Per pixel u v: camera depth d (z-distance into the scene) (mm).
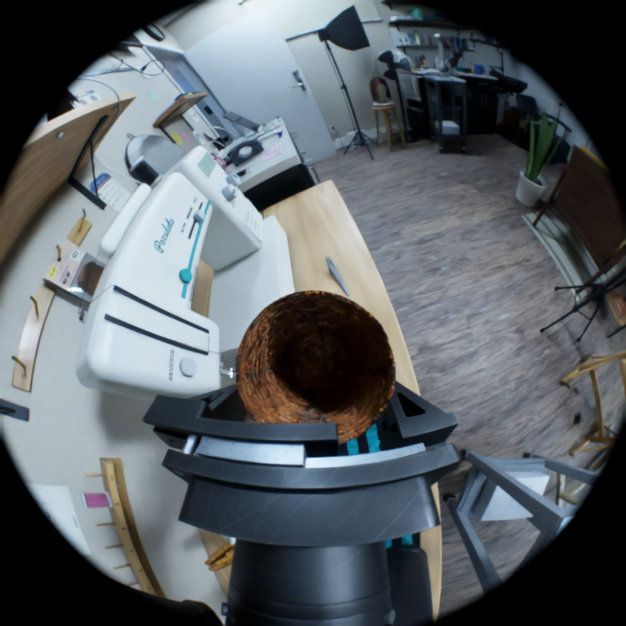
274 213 549
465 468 627
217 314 365
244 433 61
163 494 257
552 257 713
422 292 1075
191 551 202
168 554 153
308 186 640
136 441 273
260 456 56
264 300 330
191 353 161
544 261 746
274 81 1098
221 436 61
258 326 110
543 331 646
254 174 521
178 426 62
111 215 330
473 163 1240
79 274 221
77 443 148
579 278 552
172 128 572
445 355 903
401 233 1273
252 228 347
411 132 1760
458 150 1370
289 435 61
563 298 619
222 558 131
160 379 123
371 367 116
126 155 342
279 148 552
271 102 1318
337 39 604
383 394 101
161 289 150
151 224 148
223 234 324
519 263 843
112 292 102
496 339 801
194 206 218
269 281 342
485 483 429
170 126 557
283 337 135
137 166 184
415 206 1311
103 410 233
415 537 152
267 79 1064
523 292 788
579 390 401
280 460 54
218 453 56
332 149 1935
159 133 492
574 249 600
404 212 1328
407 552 131
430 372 906
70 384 182
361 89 1333
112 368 88
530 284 773
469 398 768
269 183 560
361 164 1763
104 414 231
